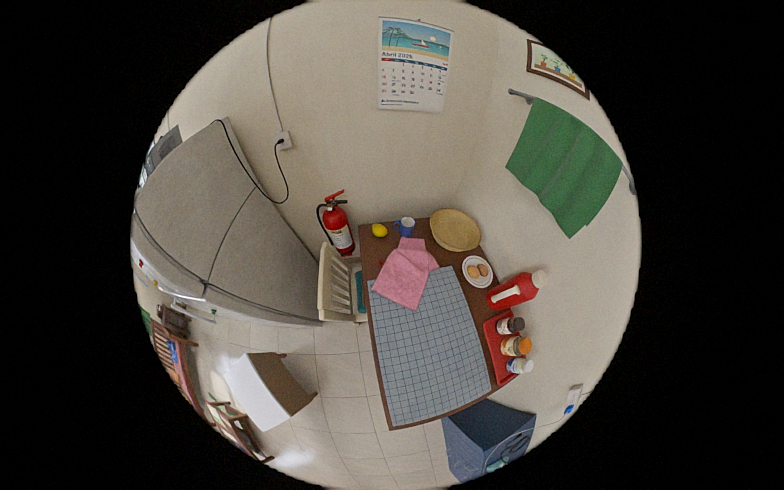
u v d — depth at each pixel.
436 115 0.478
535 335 0.350
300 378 0.791
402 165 0.684
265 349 0.882
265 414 0.268
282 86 0.260
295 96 0.316
